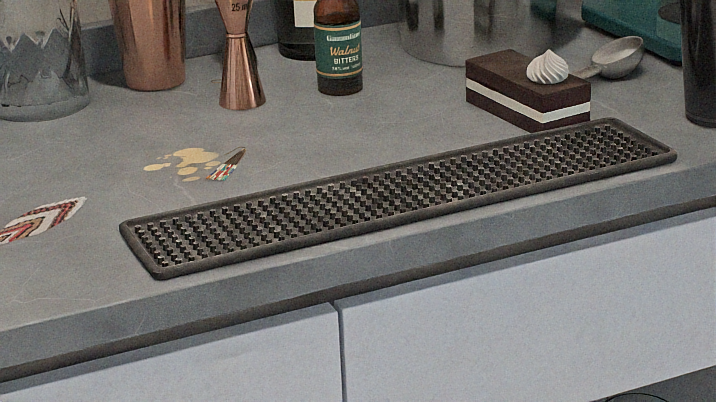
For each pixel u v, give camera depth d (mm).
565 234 1235
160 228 1099
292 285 1053
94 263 1057
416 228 1088
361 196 1138
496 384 1200
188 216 1105
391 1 1566
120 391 1053
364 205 1119
